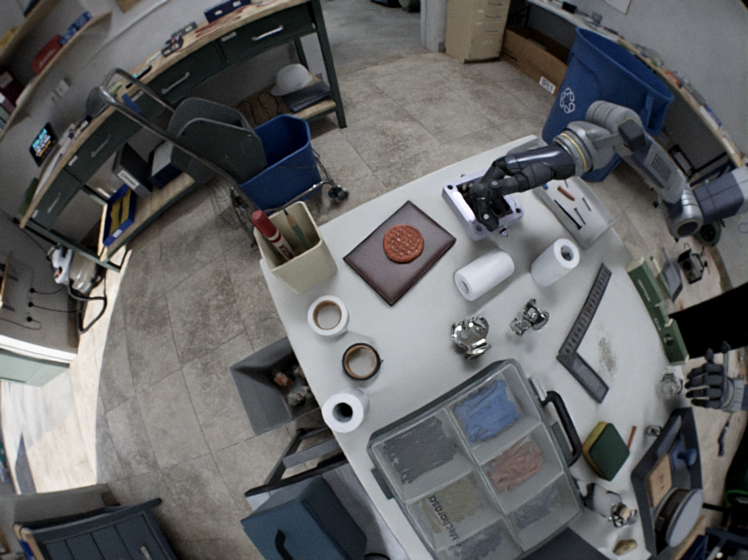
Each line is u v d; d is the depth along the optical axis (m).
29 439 1.006
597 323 0.320
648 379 0.273
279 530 0.333
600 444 0.240
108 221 1.246
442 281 0.370
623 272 0.336
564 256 0.304
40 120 0.534
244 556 0.786
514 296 0.351
